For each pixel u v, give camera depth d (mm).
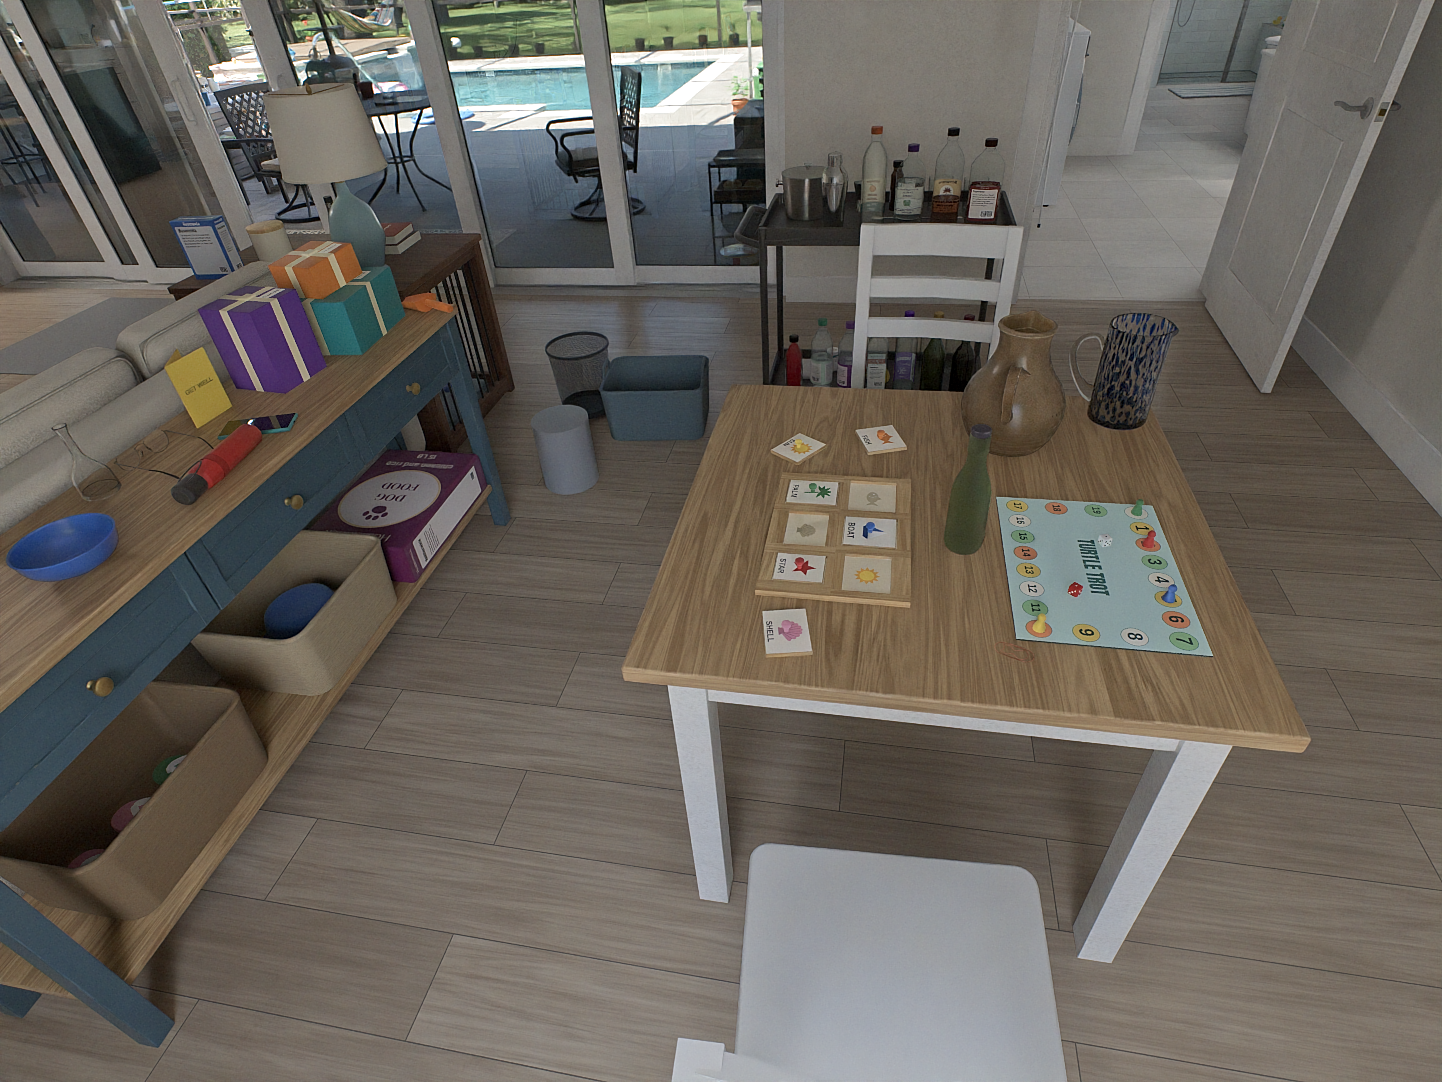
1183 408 3065
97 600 1289
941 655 1113
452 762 1935
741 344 3773
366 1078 1402
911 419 1638
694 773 1347
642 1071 1386
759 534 1359
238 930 1630
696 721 1256
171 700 1716
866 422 1639
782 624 1149
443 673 2174
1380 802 1708
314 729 1836
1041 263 4393
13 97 7074
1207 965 1469
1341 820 1681
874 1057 984
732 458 1559
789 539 1335
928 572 1255
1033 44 3281
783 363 3084
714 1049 561
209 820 1593
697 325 3985
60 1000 1540
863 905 1136
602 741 1959
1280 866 1610
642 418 3035
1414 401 2636
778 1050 996
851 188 3768
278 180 6356
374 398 1956
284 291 1836
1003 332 1404
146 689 1706
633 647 1161
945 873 1167
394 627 2334
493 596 2419
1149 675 1063
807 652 1125
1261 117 3433
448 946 1579
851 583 1237
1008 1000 1026
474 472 2494
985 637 1136
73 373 1758
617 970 1523
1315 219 2807
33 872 1373
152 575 1363
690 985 1494
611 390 3145
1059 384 1447
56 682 1230
